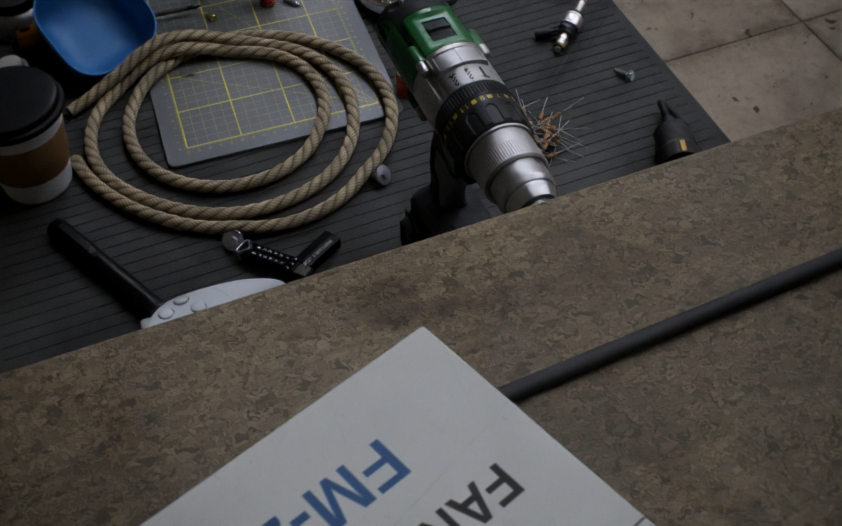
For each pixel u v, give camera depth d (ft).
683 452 1.650
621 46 3.604
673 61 7.941
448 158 2.638
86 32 3.609
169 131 3.398
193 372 1.770
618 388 1.726
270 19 3.734
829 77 7.780
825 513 1.580
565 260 1.895
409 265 1.898
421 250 1.919
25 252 3.118
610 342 1.752
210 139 3.369
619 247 1.909
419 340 1.417
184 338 1.814
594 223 1.946
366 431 1.323
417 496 1.268
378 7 3.682
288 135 3.370
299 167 3.296
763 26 8.158
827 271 1.847
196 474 1.652
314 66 3.572
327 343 1.799
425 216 2.848
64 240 3.077
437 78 2.438
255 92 3.500
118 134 3.413
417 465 1.295
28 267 3.080
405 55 2.540
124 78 3.507
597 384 1.732
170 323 1.835
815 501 1.593
